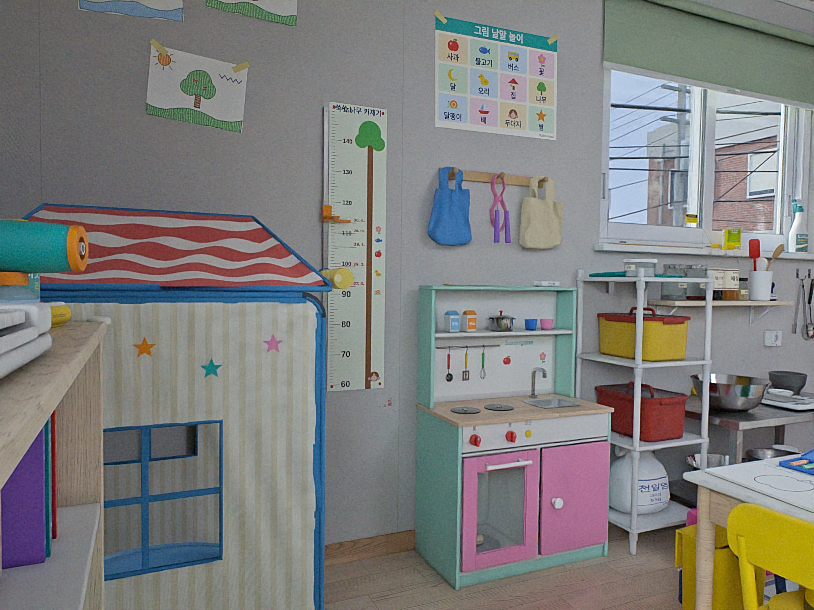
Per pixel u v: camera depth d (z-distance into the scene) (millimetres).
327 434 1957
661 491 2214
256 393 1124
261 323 1122
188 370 1074
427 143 2058
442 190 2014
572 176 2318
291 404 1151
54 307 725
